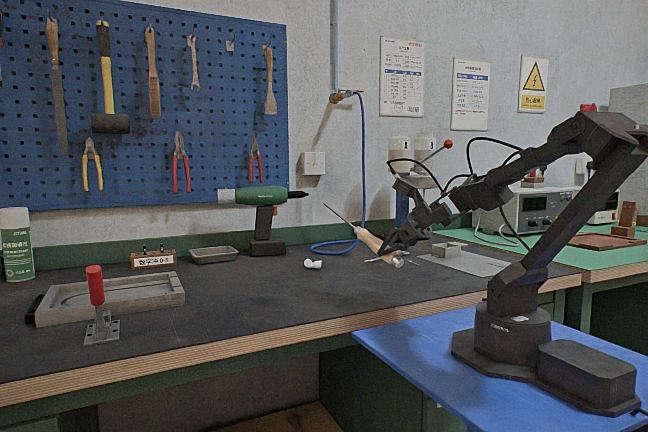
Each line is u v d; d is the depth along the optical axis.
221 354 0.779
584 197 0.609
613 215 2.031
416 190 0.906
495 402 0.626
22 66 1.186
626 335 1.705
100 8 1.247
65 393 0.707
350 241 1.640
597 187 0.591
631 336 1.689
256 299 0.987
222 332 0.802
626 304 1.696
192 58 1.332
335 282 1.117
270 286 1.086
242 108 1.460
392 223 1.785
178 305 0.949
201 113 1.403
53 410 0.703
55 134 1.238
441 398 0.636
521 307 0.754
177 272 1.226
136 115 1.321
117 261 1.344
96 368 0.690
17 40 1.175
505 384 0.675
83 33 1.237
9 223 1.126
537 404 0.621
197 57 1.377
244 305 0.947
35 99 1.208
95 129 1.221
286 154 1.548
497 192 0.776
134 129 1.324
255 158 1.499
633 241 1.554
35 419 0.697
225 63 1.417
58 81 1.192
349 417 1.454
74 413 0.866
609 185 0.592
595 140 0.561
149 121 1.339
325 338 0.912
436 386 0.668
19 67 1.184
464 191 0.826
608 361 0.640
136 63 1.304
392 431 1.209
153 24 1.311
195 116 1.396
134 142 1.328
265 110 1.452
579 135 0.586
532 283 0.757
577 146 0.624
